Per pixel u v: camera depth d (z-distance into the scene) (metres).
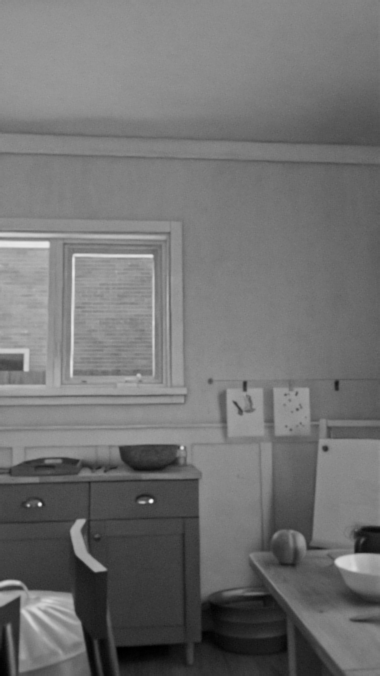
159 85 2.735
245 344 3.187
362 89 2.793
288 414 3.091
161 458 2.687
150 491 2.578
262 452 3.097
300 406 3.103
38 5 2.196
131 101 2.869
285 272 3.272
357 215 3.368
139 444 2.946
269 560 1.383
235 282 3.234
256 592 2.792
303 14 2.266
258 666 2.506
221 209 3.290
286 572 1.274
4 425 2.995
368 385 3.222
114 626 2.487
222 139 3.275
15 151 3.207
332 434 2.875
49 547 2.508
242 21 2.301
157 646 2.741
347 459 2.698
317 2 2.201
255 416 3.072
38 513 2.517
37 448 2.993
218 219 3.279
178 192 3.279
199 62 2.562
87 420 3.040
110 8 2.217
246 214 3.300
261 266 3.263
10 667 0.646
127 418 3.063
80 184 3.229
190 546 2.560
